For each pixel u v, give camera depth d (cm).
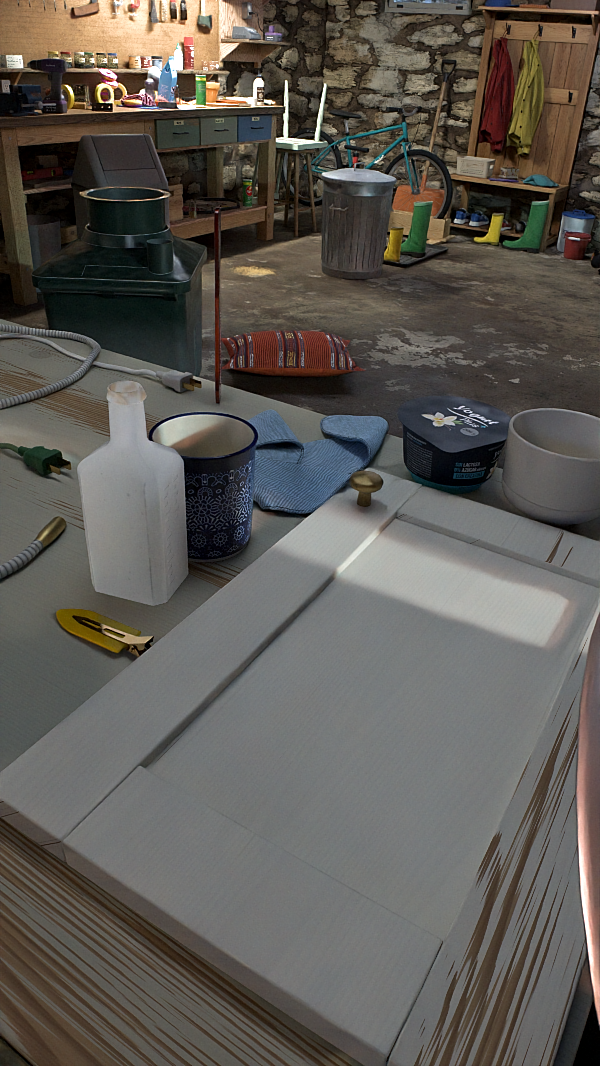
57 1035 28.8
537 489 59.5
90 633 48.3
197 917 31.4
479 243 584.0
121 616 50.8
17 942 31.8
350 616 50.1
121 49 448.8
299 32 595.4
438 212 571.1
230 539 55.9
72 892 34.0
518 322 406.9
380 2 592.4
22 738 41.4
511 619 50.7
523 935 31.3
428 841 35.9
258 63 560.5
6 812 36.2
